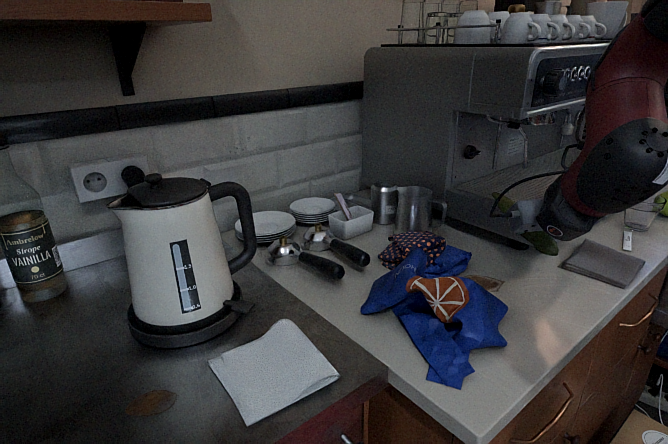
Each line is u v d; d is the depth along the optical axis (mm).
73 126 780
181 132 916
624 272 822
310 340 629
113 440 477
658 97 502
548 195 622
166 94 873
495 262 885
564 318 707
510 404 544
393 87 1036
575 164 558
